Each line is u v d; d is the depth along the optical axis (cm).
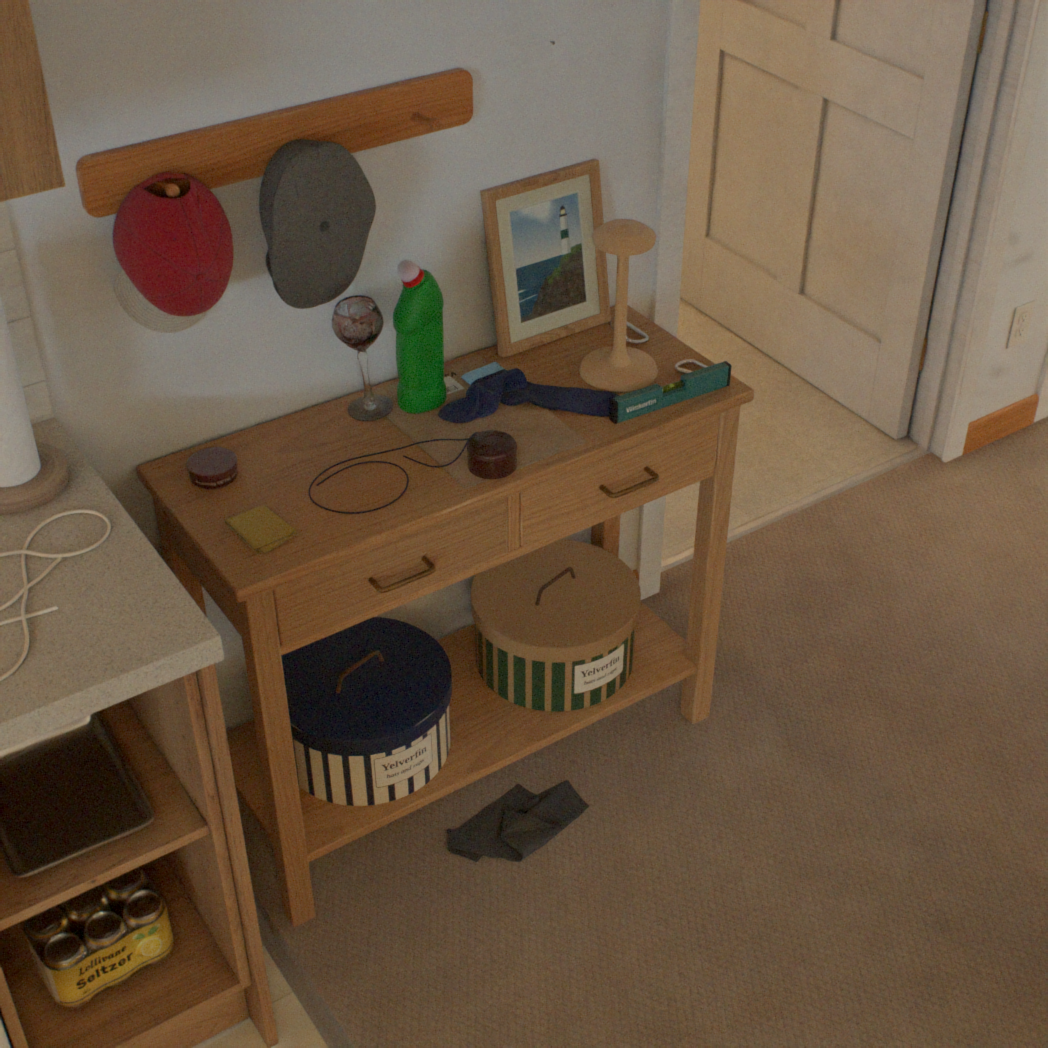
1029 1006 249.9
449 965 256.5
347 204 225.9
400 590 235.1
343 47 224.8
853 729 302.1
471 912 265.5
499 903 267.1
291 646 228.4
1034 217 348.4
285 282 229.6
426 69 234.9
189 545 236.6
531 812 282.5
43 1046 224.8
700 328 432.7
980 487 369.4
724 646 322.2
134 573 196.7
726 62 395.1
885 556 347.3
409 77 233.9
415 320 239.8
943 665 317.4
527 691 282.0
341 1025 247.1
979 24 322.2
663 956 258.0
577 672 278.4
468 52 237.7
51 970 223.3
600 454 243.6
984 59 325.9
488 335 270.5
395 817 264.4
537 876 272.0
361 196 226.2
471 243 257.6
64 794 217.5
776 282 405.3
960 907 266.4
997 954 258.3
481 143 248.1
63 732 227.2
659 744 298.7
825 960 257.3
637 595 285.3
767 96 385.7
